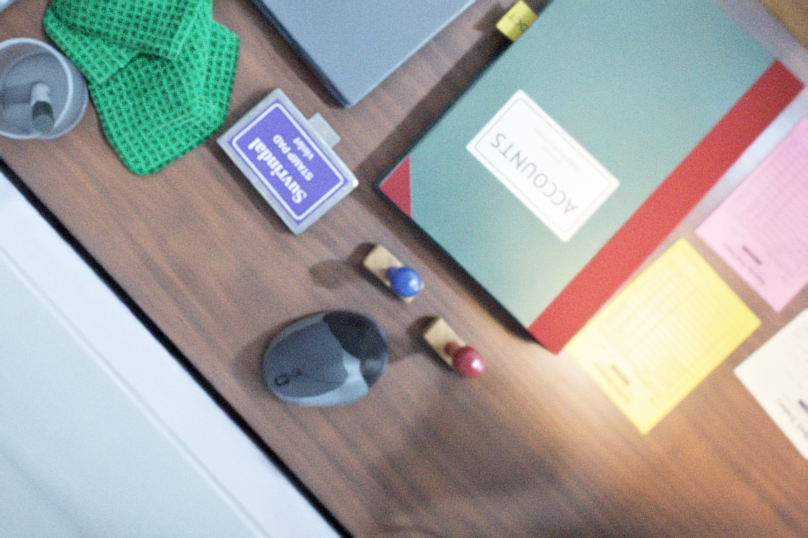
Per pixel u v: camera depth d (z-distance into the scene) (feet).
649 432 2.515
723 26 2.451
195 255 2.538
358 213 2.540
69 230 2.547
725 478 2.509
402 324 2.528
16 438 1.807
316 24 2.483
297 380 2.343
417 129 2.549
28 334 1.815
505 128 2.442
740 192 2.534
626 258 2.427
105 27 2.505
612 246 2.429
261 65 2.557
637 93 2.445
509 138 2.441
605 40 2.451
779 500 2.506
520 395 2.520
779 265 2.528
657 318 2.523
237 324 2.530
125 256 2.538
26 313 1.817
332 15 2.484
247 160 2.490
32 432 1.808
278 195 2.486
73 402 1.810
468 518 2.508
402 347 2.526
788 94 2.442
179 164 2.547
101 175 2.547
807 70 2.551
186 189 2.545
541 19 2.454
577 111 2.444
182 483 1.803
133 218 2.542
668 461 2.511
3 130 2.303
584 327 2.526
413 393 2.521
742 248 2.529
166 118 2.500
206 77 2.548
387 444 2.516
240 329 2.529
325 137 2.498
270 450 2.714
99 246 2.540
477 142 2.441
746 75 2.446
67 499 1.802
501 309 2.529
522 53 2.450
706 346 2.519
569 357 2.523
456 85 2.553
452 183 2.438
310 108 2.552
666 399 2.513
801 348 2.518
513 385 2.521
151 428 1.807
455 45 2.557
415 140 2.538
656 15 2.453
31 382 1.811
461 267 2.524
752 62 2.447
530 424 2.517
